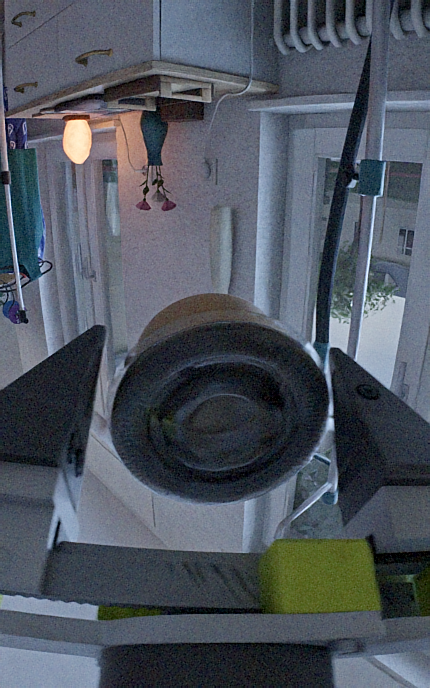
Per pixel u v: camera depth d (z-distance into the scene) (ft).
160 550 0.342
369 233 2.098
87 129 5.166
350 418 0.426
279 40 3.103
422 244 3.456
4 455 0.308
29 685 5.064
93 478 9.362
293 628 0.242
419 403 3.890
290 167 4.308
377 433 0.380
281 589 0.261
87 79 3.397
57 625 0.260
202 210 4.791
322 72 3.315
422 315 3.608
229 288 4.781
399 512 0.329
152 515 7.671
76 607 6.340
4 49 7.997
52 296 9.413
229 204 4.469
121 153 5.681
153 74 2.872
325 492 2.697
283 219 4.527
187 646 0.234
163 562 0.304
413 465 0.348
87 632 0.261
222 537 6.176
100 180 7.254
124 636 0.249
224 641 0.232
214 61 3.092
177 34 2.805
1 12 7.140
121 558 0.301
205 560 0.341
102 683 0.249
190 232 5.032
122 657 0.246
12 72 4.551
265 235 4.393
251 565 0.311
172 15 2.728
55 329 9.678
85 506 8.537
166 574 0.298
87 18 3.197
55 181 8.325
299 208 4.277
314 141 3.953
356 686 4.740
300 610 0.252
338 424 0.455
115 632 0.257
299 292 4.542
